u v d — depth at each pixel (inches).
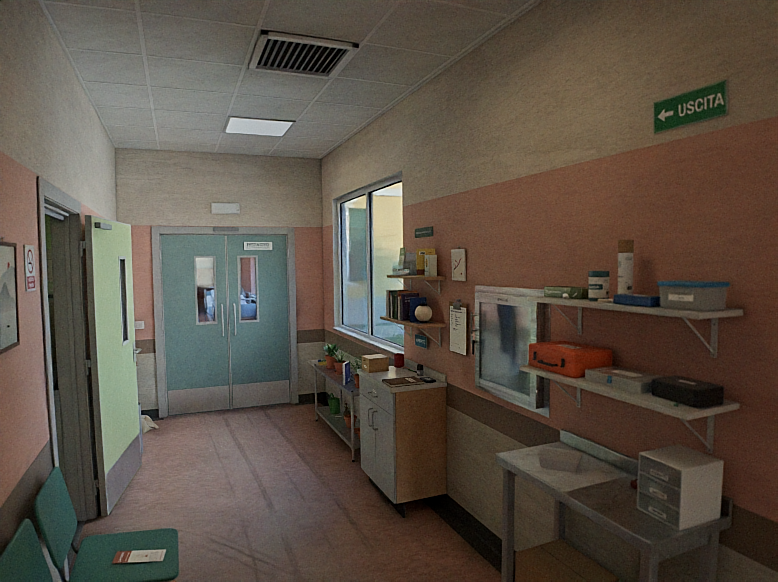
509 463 87.40
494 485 119.55
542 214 101.09
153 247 223.32
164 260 225.84
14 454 74.27
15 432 75.40
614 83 82.84
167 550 90.34
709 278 68.92
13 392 75.56
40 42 94.97
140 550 89.56
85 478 133.96
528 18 102.31
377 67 132.99
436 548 121.47
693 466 63.78
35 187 91.68
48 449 93.41
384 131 175.05
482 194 120.67
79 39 110.27
